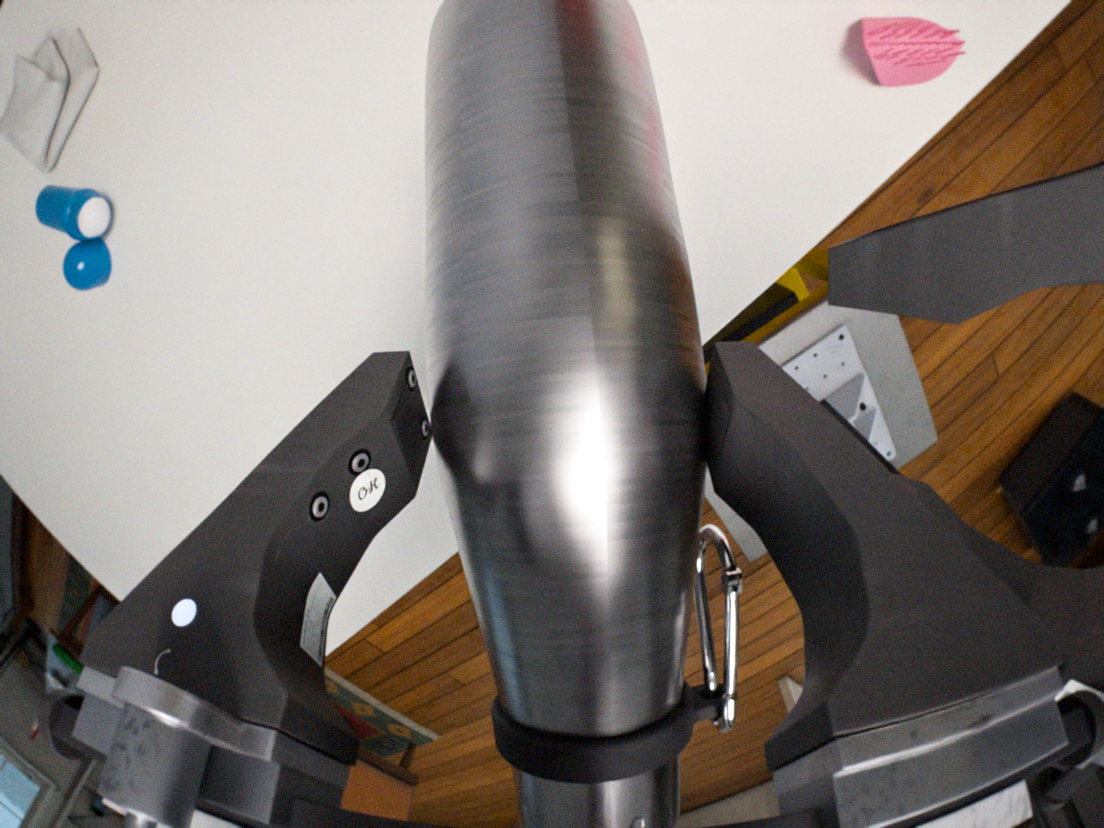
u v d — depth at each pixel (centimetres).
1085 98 68.2
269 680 5.2
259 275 33.1
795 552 8.1
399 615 148.4
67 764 208.4
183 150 28.7
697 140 28.6
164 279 33.1
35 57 22.1
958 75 24.0
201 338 35.3
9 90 23.4
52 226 27.7
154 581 6.2
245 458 40.1
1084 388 105.7
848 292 6.4
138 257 32.2
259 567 6.5
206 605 5.9
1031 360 103.7
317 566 8.1
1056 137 76.0
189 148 28.6
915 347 105.1
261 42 25.5
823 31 24.4
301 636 7.1
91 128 26.9
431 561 43.9
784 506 8.3
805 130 27.6
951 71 24.0
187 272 32.9
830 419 8.2
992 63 22.9
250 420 38.4
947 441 115.8
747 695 163.9
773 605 142.1
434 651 155.9
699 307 33.4
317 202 30.8
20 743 183.1
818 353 58.1
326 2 24.6
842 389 59.2
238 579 6.3
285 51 26.0
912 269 5.6
